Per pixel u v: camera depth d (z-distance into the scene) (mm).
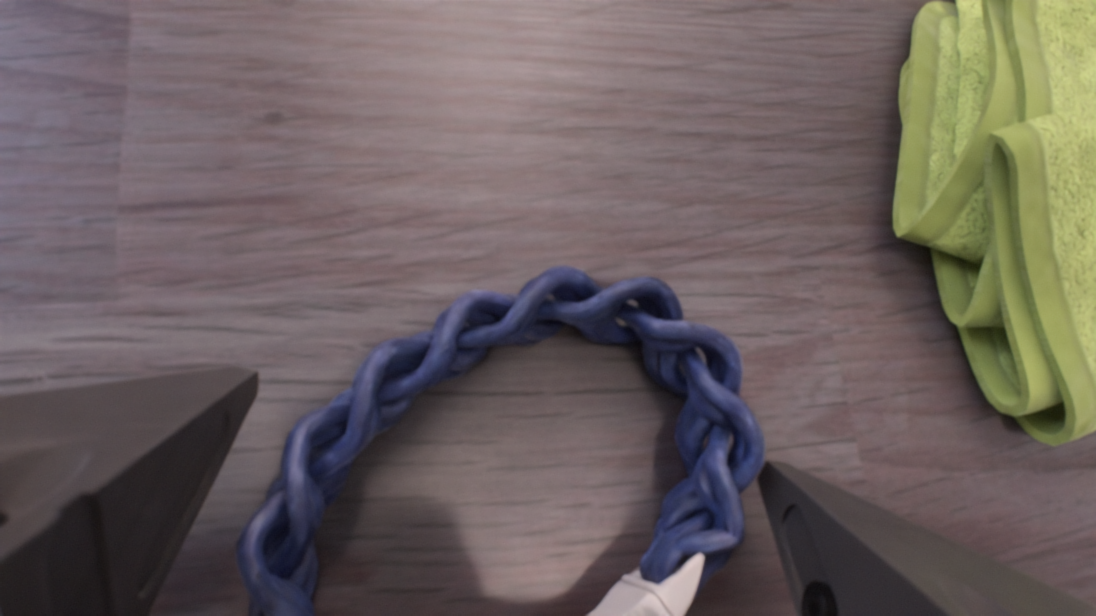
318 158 136
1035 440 156
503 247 140
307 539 99
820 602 99
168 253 125
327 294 130
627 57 160
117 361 118
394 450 125
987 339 155
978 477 150
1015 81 143
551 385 134
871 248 160
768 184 159
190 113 133
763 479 124
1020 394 150
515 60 153
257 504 117
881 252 160
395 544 120
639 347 140
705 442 138
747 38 169
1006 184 138
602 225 146
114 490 67
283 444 121
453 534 123
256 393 113
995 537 147
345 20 146
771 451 141
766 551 135
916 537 99
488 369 132
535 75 153
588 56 157
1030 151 132
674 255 148
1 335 115
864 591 90
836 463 143
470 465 127
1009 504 150
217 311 124
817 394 147
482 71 150
